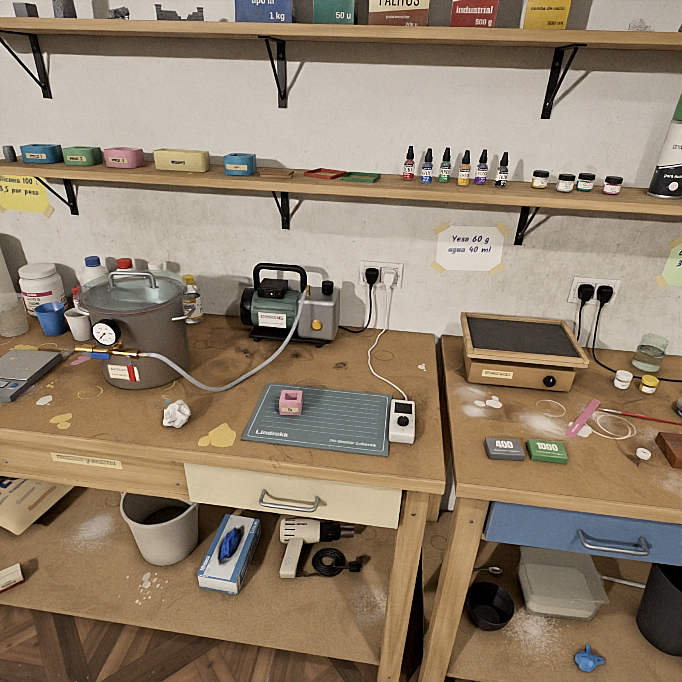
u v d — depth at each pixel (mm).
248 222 1338
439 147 1180
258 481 972
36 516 1583
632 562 1569
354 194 1076
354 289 1391
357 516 981
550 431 1038
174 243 1399
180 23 962
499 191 1071
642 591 1480
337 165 1233
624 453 983
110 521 1650
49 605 1388
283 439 984
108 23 980
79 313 1337
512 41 912
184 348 1170
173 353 1131
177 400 1095
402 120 1163
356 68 1124
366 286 1381
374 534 1635
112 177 1133
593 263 1263
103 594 1421
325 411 1069
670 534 891
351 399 1112
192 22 958
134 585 1449
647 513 863
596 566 1552
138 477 1043
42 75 1220
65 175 1146
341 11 965
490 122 1139
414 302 1385
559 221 1225
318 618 1378
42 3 1148
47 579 1458
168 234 1388
